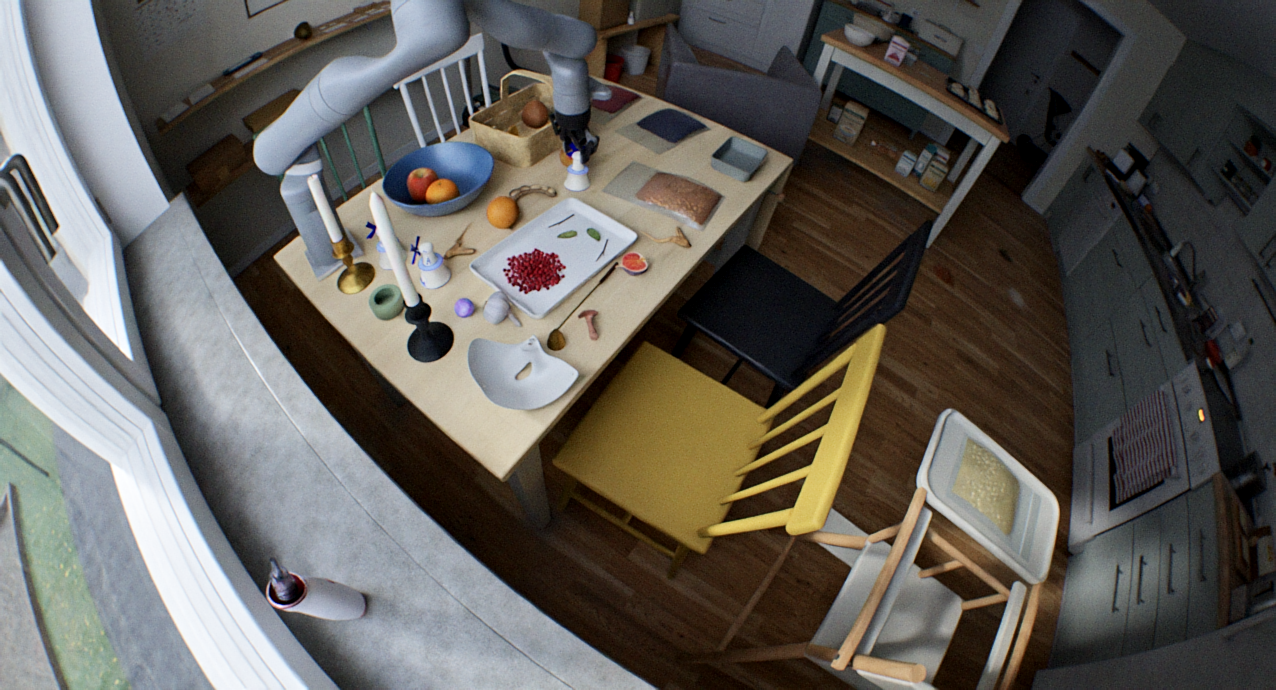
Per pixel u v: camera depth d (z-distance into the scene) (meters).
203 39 0.831
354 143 1.863
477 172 0.960
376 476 0.454
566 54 0.642
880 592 0.596
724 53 3.663
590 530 1.314
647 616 1.195
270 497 0.407
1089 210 2.353
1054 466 1.690
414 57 0.414
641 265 0.874
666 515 0.927
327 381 1.418
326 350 1.484
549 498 1.348
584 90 0.765
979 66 2.792
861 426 1.658
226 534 0.366
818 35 3.156
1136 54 1.680
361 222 0.880
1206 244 1.374
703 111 1.817
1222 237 1.208
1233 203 1.086
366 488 0.444
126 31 0.482
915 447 1.640
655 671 1.107
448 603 0.397
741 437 1.053
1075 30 2.852
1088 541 1.304
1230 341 1.069
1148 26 1.418
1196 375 0.973
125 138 0.430
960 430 0.798
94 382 0.232
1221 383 0.977
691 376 1.126
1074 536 1.391
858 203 2.537
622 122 1.235
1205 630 0.474
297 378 0.496
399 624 0.373
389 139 2.049
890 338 1.943
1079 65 3.125
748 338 1.219
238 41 0.983
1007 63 3.784
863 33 1.943
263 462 0.427
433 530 0.436
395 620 0.374
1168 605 0.696
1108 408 1.563
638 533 1.140
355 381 1.441
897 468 1.577
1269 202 0.621
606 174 1.072
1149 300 1.461
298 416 0.470
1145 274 1.542
